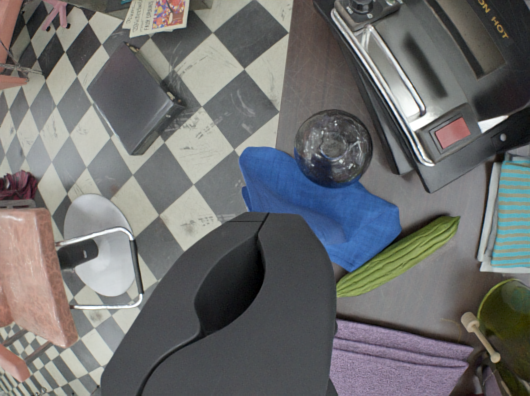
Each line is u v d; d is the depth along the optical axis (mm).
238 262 120
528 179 278
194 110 1192
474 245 325
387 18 250
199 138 1200
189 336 78
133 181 1305
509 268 310
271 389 63
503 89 173
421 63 249
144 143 1196
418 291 350
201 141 1200
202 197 1227
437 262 340
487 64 199
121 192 1331
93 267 1392
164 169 1257
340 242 320
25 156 1517
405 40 249
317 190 337
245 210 1189
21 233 833
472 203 321
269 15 1069
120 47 1135
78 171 1393
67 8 1323
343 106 348
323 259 103
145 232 1322
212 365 70
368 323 371
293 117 365
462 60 210
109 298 1444
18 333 937
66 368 1710
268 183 351
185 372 68
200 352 74
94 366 1593
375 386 351
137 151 1206
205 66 1158
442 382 325
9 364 693
